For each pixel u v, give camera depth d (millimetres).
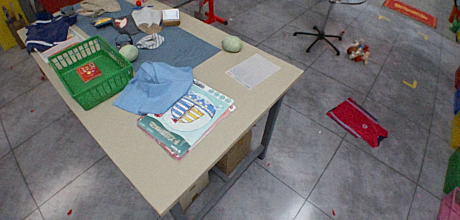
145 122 763
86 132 1651
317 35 2487
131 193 1362
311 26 2762
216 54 1056
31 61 2231
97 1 1302
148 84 847
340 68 2220
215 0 3190
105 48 984
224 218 1282
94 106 821
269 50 2391
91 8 1280
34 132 1632
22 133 1620
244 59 1035
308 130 1708
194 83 896
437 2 3805
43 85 1984
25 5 2324
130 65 834
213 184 1416
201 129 748
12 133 1614
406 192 1373
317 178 1452
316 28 2623
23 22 2252
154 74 819
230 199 1356
